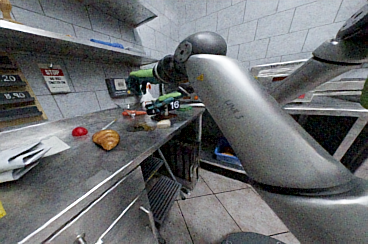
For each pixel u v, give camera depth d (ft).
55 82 1.689
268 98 0.387
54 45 1.373
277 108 0.374
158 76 0.752
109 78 2.288
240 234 2.136
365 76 2.691
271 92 1.418
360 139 1.904
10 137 1.452
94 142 1.219
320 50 0.962
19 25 1.005
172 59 0.579
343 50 0.870
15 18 1.388
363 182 0.306
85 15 1.948
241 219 2.465
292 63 2.093
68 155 1.105
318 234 0.283
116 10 2.111
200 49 0.481
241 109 0.396
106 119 2.346
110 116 2.545
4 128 1.446
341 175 0.293
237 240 2.060
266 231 2.240
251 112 0.381
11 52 1.402
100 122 2.162
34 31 1.078
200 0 3.729
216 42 0.472
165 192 2.569
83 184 0.742
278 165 0.337
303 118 3.371
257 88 0.399
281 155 0.335
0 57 1.251
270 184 0.354
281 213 0.343
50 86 1.652
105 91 2.436
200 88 0.501
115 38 2.435
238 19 3.437
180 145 2.593
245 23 3.393
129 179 1.028
